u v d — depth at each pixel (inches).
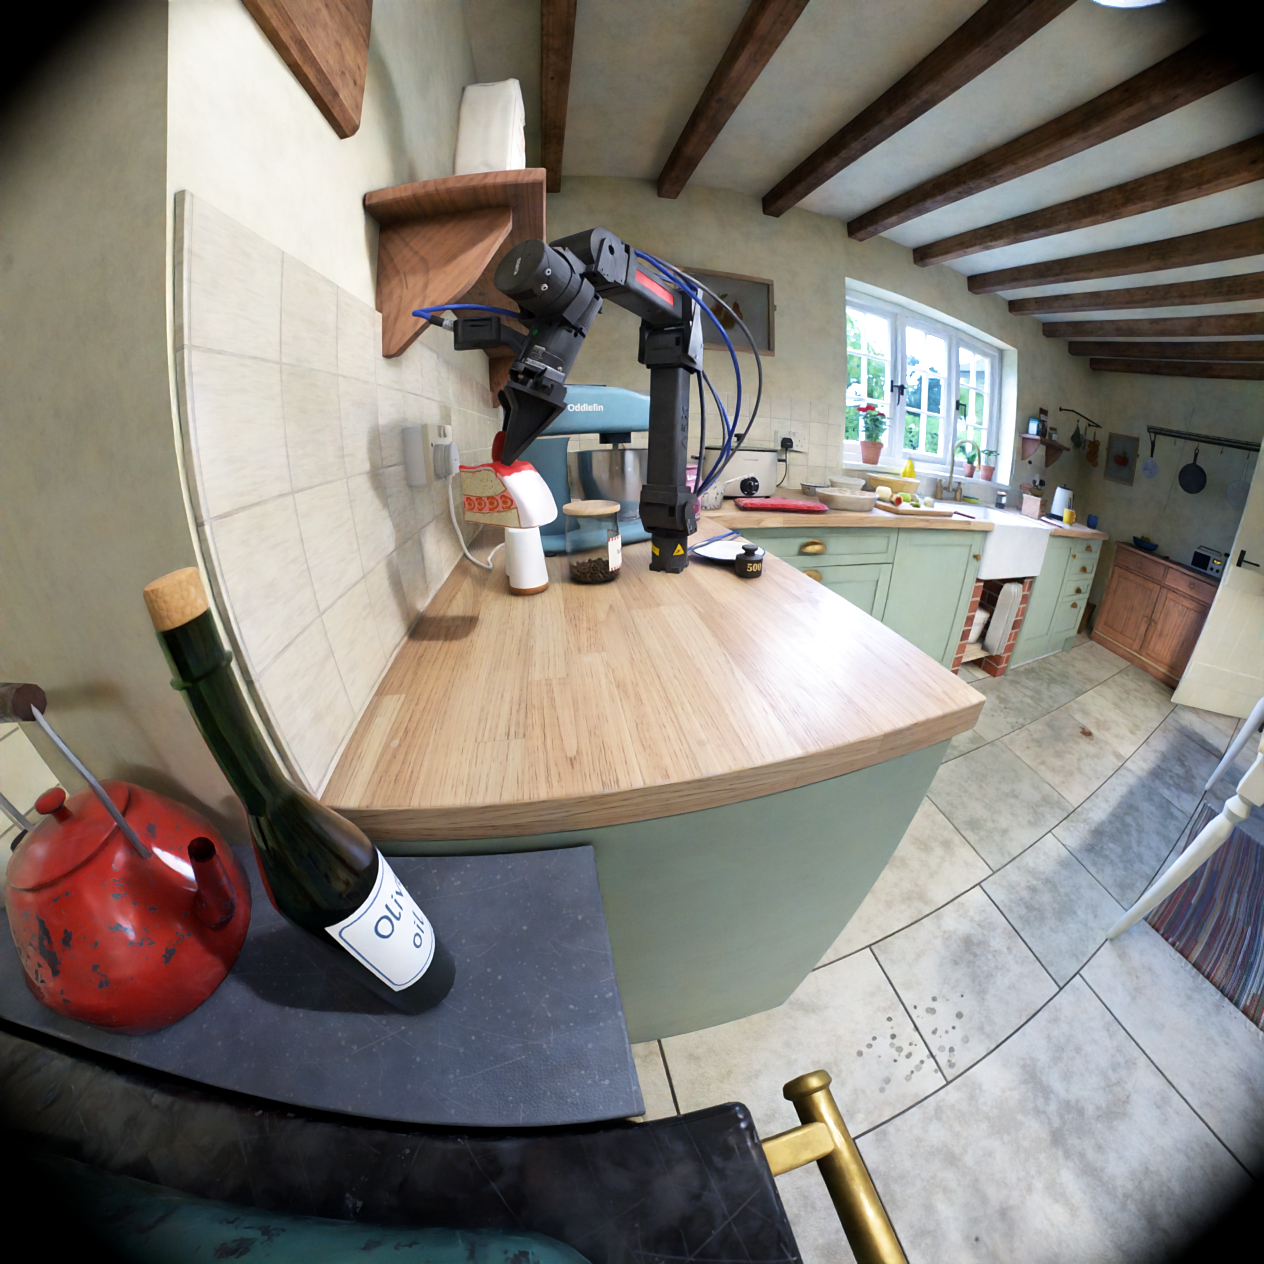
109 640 5.88
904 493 59.52
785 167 38.32
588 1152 3.94
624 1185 3.35
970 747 58.24
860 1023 25.10
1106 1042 13.54
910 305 63.03
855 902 19.14
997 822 43.33
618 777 11.56
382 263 13.37
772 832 13.62
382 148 9.93
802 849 14.69
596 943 8.65
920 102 17.10
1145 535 72.59
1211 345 30.70
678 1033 26.32
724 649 18.31
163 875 4.92
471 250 14.23
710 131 29.17
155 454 4.92
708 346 58.98
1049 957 23.88
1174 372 46.22
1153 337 41.92
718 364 61.19
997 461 84.36
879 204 42.62
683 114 28.64
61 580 4.77
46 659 5.16
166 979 3.74
